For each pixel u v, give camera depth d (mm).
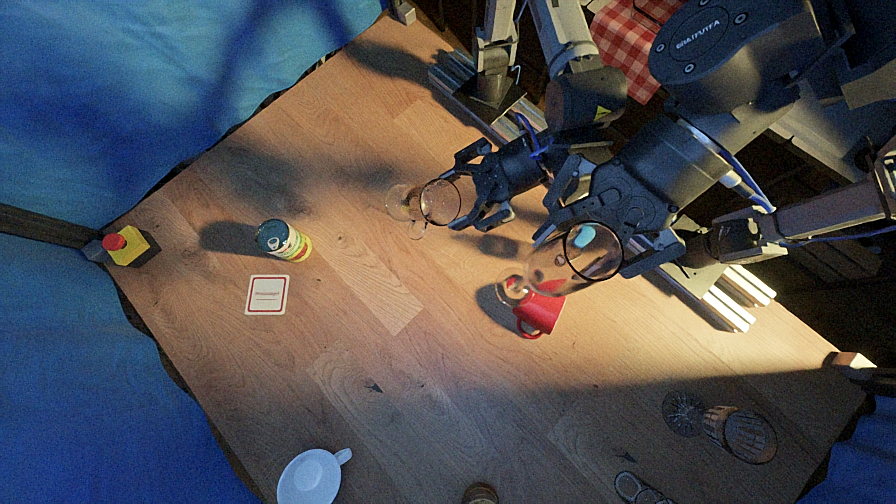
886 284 1608
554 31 373
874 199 404
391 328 744
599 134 396
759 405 676
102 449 510
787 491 636
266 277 784
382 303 760
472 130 873
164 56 689
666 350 710
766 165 1794
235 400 716
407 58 943
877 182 388
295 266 791
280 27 814
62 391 541
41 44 560
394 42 960
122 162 773
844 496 594
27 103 598
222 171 867
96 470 486
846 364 663
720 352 706
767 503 632
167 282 792
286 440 691
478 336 732
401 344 734
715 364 700
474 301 753
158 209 844
